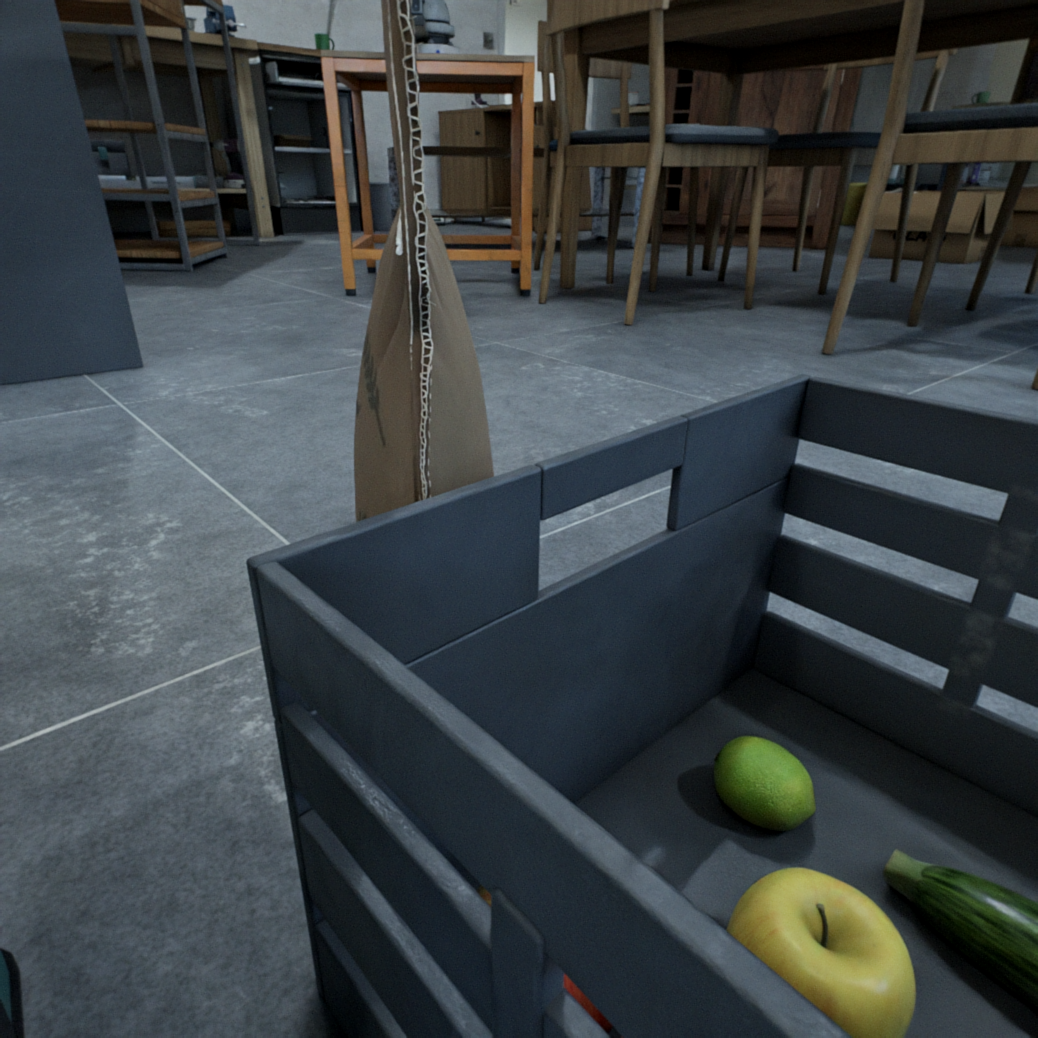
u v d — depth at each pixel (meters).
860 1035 0.286
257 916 0.387
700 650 0.494
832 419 0.462
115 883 0.405
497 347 1.626
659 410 1.205
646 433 0.368
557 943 0.159
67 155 1.244
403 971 0.243
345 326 1.822
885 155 1.425
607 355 1.563
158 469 0.950
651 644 0.444
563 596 0.365
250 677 0.565
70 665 0.578
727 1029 0.123
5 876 0.410
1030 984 0.334
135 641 0.607
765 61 2.508
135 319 1.857
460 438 0.399
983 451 0.405
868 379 1.389
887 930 0.310
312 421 1.136
